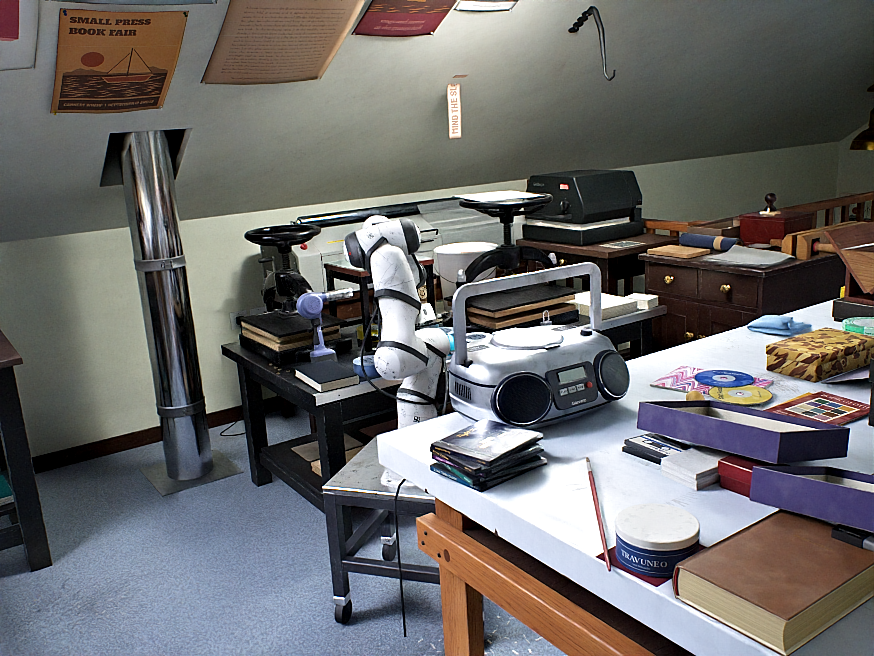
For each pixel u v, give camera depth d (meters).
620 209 3.943
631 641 1.183
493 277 3.463
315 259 3.595
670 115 4.716
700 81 4.428
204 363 3.912
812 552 0.982
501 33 3.274
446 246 3.579
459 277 3.058
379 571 2.272
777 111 5.323
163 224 3.151
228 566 2.719
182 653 2.282
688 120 4.892
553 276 1.609
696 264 3.323
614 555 1.092
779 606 0.883
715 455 1.311
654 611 1.016
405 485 2.216
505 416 1.475
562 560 1.151
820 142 6.339
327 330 2.997
